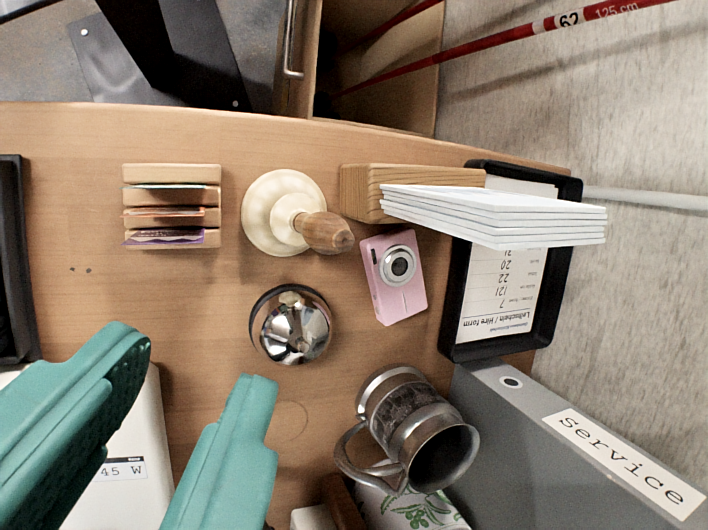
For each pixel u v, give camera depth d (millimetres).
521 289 461
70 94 951
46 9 858
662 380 341
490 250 425
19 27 842
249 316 342
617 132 394
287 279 351
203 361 340
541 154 514
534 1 494
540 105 508
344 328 387
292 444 400
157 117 277
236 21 1071
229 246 324
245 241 328
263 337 317
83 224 275
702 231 306
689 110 309
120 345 78
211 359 343
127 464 281
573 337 463
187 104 1076
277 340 314
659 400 342
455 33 692
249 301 343
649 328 361
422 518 358
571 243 194
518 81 546
